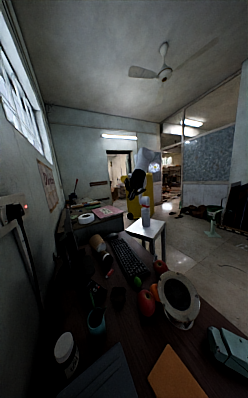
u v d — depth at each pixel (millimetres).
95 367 245
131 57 1569
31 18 1106
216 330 288
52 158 1804
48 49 1373
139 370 271
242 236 1814
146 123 3480
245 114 1900
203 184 2856
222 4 1151
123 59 1585
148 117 3273
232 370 258
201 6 1149
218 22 1291
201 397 229
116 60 1588
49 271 573
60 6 1051
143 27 1264
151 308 355
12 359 234
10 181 369
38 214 580
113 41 1363
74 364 271
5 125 413
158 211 3436
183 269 1325
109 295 453
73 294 473
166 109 2958
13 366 233
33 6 1034
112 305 416
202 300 401
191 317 287
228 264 1327
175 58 1649
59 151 2509
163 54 1488
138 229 1063
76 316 394
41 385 265
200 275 1228
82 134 2677
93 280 528
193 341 308
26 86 1118
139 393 243
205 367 266
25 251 353
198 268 1317
